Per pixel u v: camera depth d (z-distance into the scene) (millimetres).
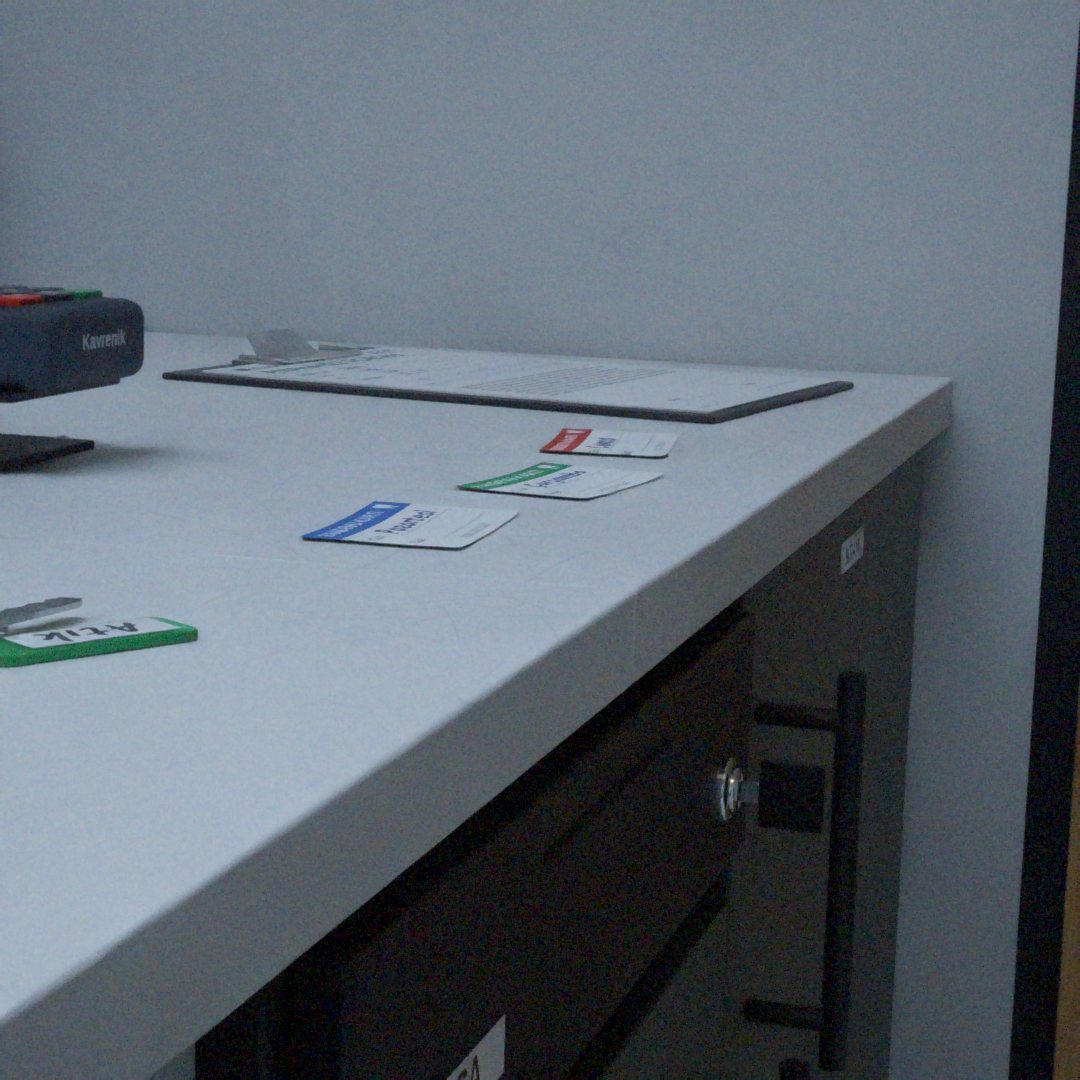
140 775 479
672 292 1495
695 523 831
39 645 582
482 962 586
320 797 467
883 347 1461
